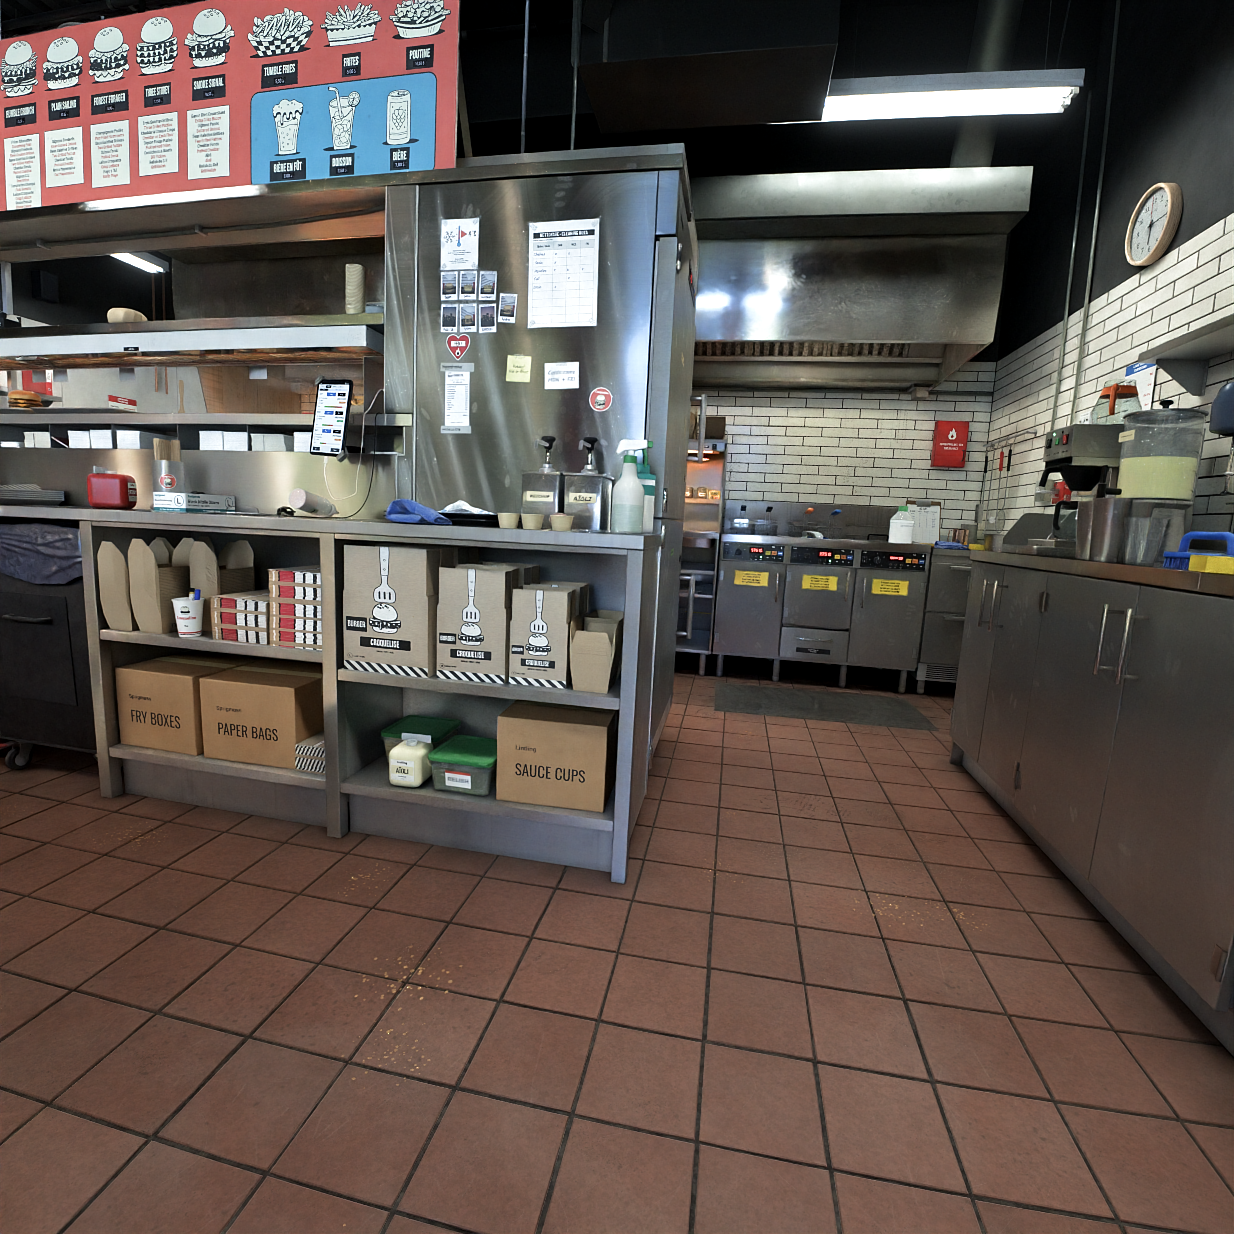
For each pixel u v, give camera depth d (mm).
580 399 1849
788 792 2251
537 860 1719
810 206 2965
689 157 3819
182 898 1462
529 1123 957
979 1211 847
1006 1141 952
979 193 2820
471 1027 1140
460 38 3647
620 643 1658
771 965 1344
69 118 2063
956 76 2467
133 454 2171
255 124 1938
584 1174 883
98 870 1549
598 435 1853
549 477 1746
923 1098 1028
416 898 1522
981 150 2789
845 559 3658
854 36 3133
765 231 3155
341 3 1834
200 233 2188
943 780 2422
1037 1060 1110
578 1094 1017
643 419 1822
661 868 1713
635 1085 1035
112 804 1894
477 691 1639
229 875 1569
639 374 1807
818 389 4286
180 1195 816
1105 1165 913
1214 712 1166
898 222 2976
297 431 2242
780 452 4412
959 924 1513
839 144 3563
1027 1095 1038
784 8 2100
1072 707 1668
